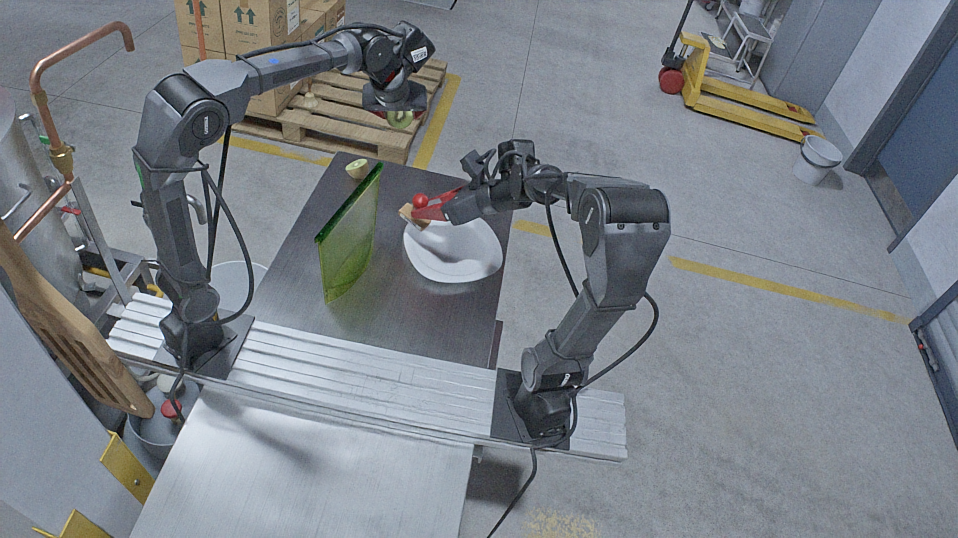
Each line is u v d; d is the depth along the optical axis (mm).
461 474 807
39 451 502
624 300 583
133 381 775
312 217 1128
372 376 856
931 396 2258
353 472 781
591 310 602
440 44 3772
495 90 3437
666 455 1869
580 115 3405
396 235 1133
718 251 2711
